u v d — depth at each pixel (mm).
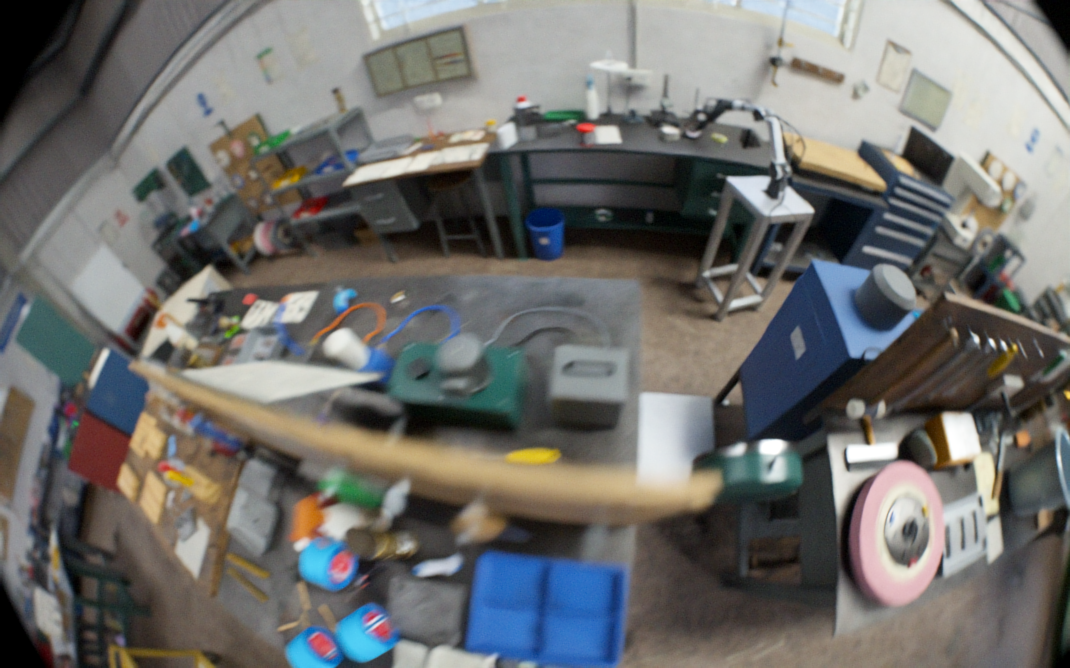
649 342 1846
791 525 1100
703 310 1933
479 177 1741
